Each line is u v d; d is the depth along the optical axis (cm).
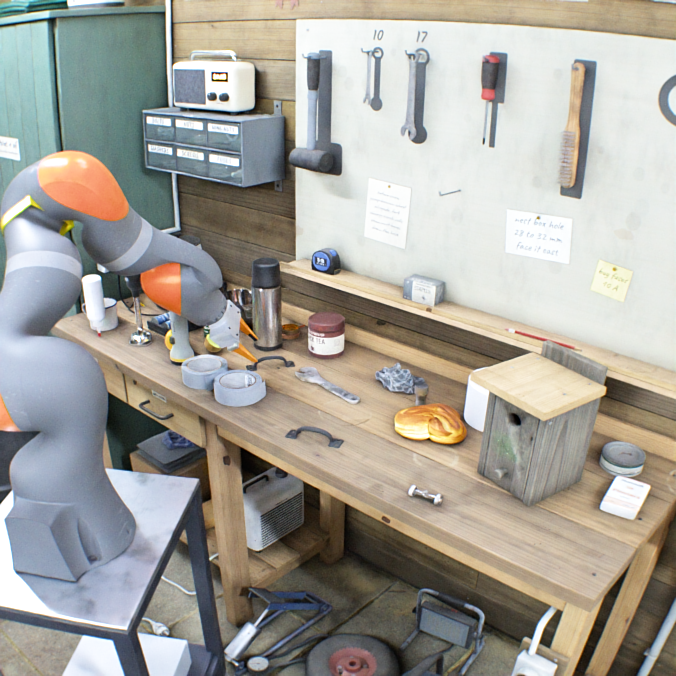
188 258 151.9
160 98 214.3
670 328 137.3
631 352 144.9
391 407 168.1
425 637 205.4
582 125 134.4
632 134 128.4
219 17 191.3
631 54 122.3
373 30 157.7
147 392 185.5
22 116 204.7
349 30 162.0
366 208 178.5
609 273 142.1
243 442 167.0
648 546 150.2
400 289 178.6
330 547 230.9
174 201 231.1
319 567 234.1
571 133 132.9
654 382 133.9
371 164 172.7
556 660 122.6
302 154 176.8
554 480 134.9
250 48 188.1
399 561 223.4
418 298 170.2
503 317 163.5
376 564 234.6
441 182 161.5
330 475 144.0
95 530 122.5
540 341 149.1
